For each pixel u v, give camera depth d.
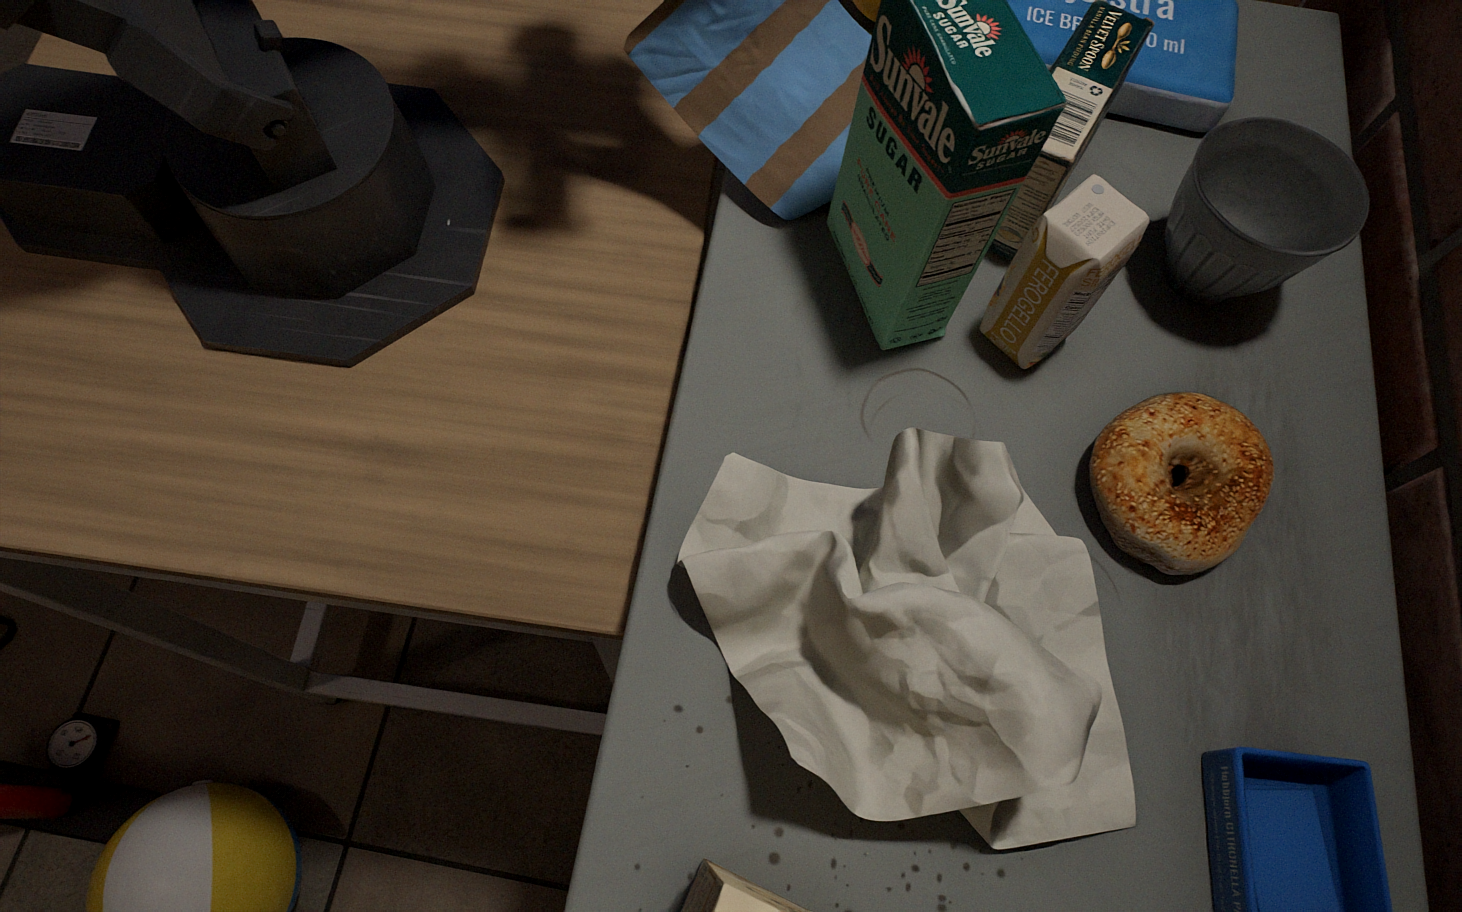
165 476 0.511
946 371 0.503
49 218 0.548
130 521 0.501
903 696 0.387
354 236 0.515
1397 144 0.557
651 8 0.652
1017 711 0.359
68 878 1.146
